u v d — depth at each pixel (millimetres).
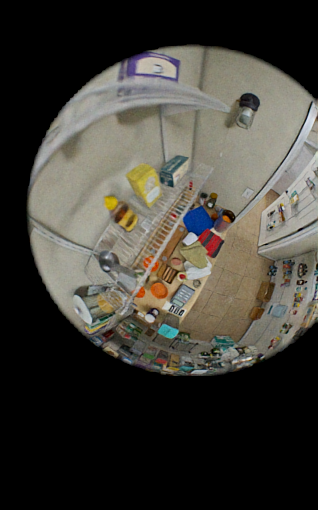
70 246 111
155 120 246
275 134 298
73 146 62
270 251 1268
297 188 959
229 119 377
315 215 504
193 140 605
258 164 518
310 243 603
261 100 179
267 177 546
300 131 164
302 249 773
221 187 861
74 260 124
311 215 576
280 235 1117
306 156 1101
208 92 264
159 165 438
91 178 159
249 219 1987
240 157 554
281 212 1226
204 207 938
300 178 888
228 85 182
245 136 420
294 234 838
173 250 698
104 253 197
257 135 373
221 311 1000
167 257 664
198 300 1123
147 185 254
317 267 334
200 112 404
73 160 81
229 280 1323
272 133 305
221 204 1046
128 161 262
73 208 124
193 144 636
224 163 656
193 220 854
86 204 168
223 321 871
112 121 120
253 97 182
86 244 186
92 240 214
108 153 175
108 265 197
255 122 314
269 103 166
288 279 814
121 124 151
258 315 783
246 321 803
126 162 256
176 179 362
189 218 862
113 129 141
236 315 924
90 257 191
